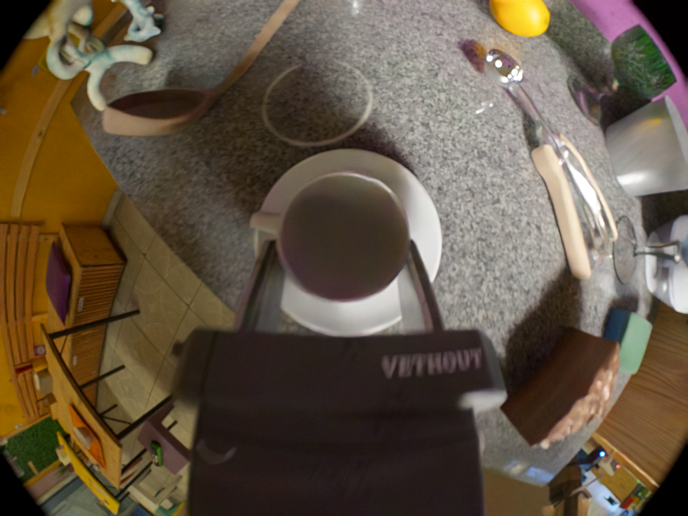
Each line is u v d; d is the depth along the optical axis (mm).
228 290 177
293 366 62
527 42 146
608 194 149
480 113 158
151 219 180
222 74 171
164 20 174
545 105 151
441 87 159
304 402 55
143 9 127
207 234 176
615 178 146
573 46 123
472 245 163
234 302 177
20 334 559
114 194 1143
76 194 835
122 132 104
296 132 169
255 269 105
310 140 168
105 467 460
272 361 62
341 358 63
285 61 167
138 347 1236
